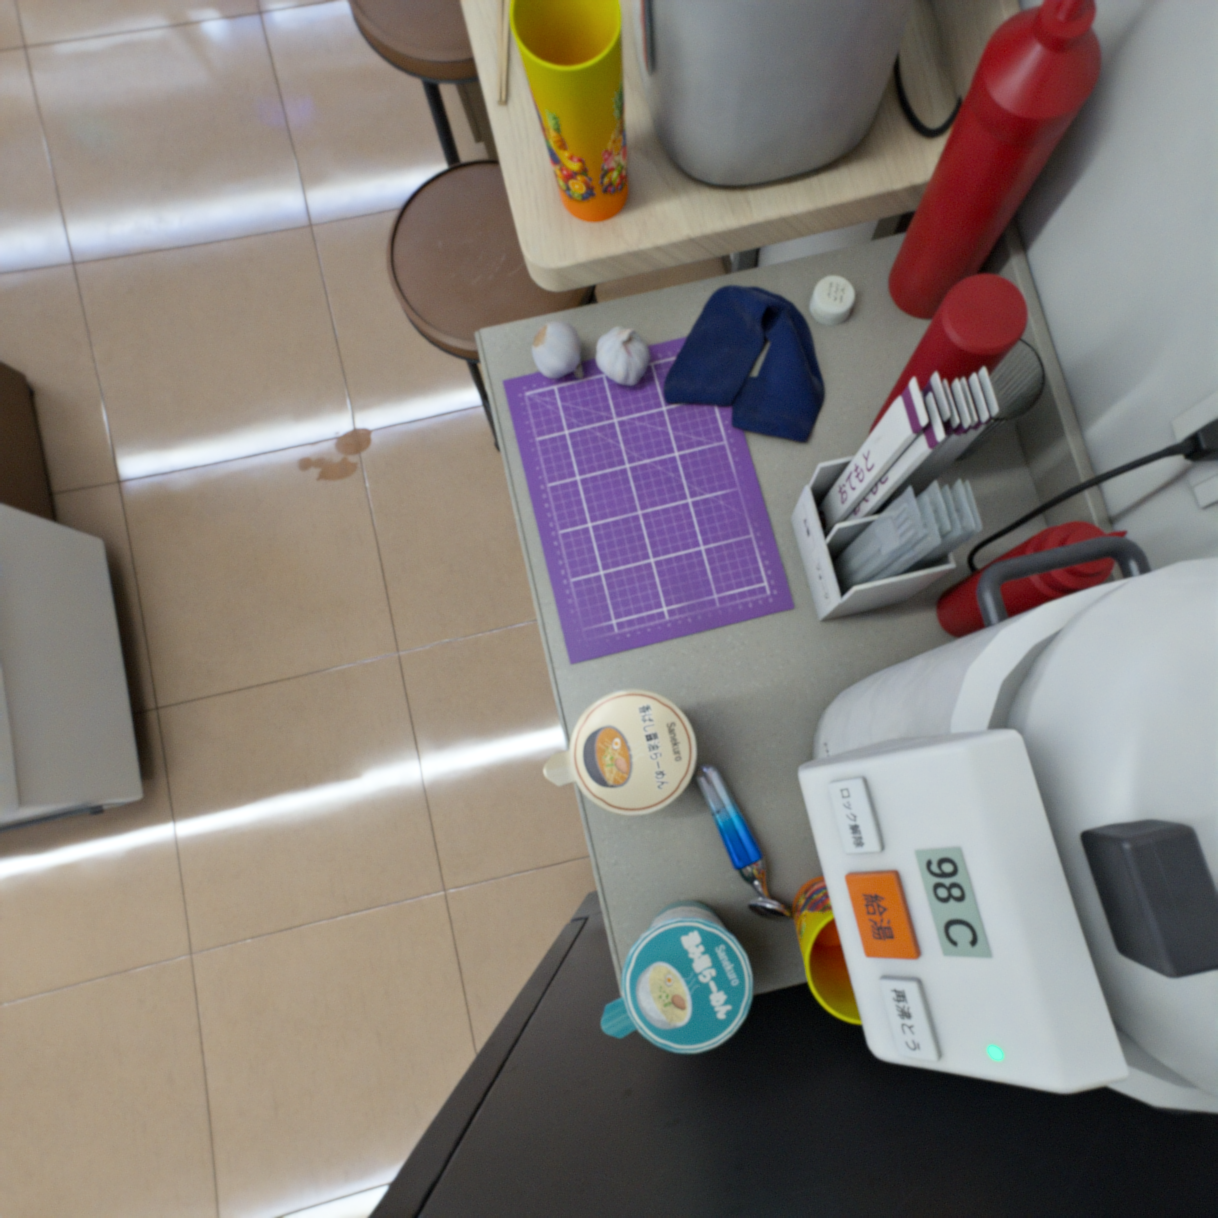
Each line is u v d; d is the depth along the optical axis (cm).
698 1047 42.4
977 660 26.0
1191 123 39.5
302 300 158.1
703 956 43.0
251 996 139.1
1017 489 58.1
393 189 161.5
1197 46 38.5
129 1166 135.5
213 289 158.4
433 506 151.9
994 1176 33.3
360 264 159.2
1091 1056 20.0
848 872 24.3
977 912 21.2
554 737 145.4
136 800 144.0
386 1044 137.8
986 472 58.3
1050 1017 20.2
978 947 21.2
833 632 56.6
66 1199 134.9
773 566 57.1
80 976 139.8
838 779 24.3
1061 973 20.3
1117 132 44.3
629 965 43.0
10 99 163.7
